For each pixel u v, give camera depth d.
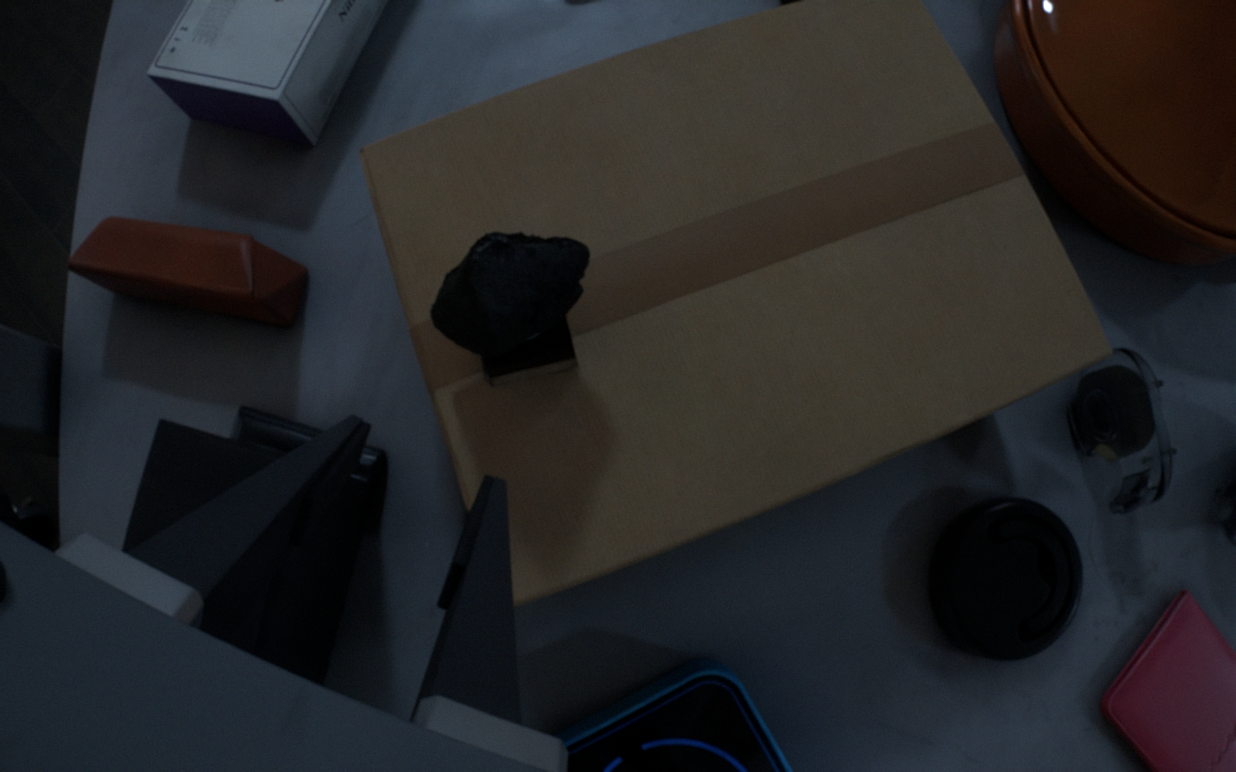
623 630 0.433
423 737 0.057
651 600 0.436
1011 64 0.472
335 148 0.510
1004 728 0.408
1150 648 0.402
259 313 0.455
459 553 0.119
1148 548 0.427
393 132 0.510
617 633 0.432
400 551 0.447
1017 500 0.419
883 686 0.418
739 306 0.324
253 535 0.093
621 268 0.328
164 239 0.436
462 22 0.529
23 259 1.391
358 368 0.473
